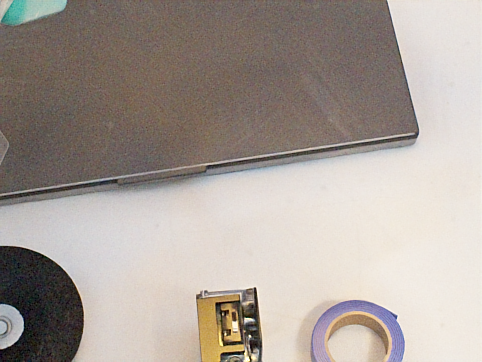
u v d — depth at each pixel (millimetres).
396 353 776
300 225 838
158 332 804
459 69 894
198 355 797
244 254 829
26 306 806
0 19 555
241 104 852
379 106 852
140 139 842
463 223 838
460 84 888
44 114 848
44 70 861
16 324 805
